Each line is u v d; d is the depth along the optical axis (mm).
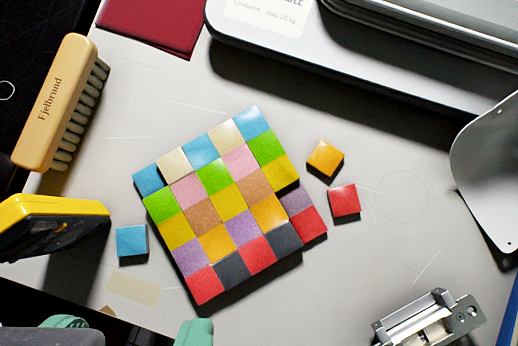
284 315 380
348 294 382
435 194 392
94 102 401
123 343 1255
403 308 362
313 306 381
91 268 386
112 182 395
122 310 381
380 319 363
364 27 368
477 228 388
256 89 405
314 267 385
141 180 385
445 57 364
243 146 379
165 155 378
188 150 379
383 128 400
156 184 385
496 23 319
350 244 387
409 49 365
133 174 386
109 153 398
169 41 408
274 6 370
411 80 362
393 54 365
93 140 400
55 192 394
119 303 382
